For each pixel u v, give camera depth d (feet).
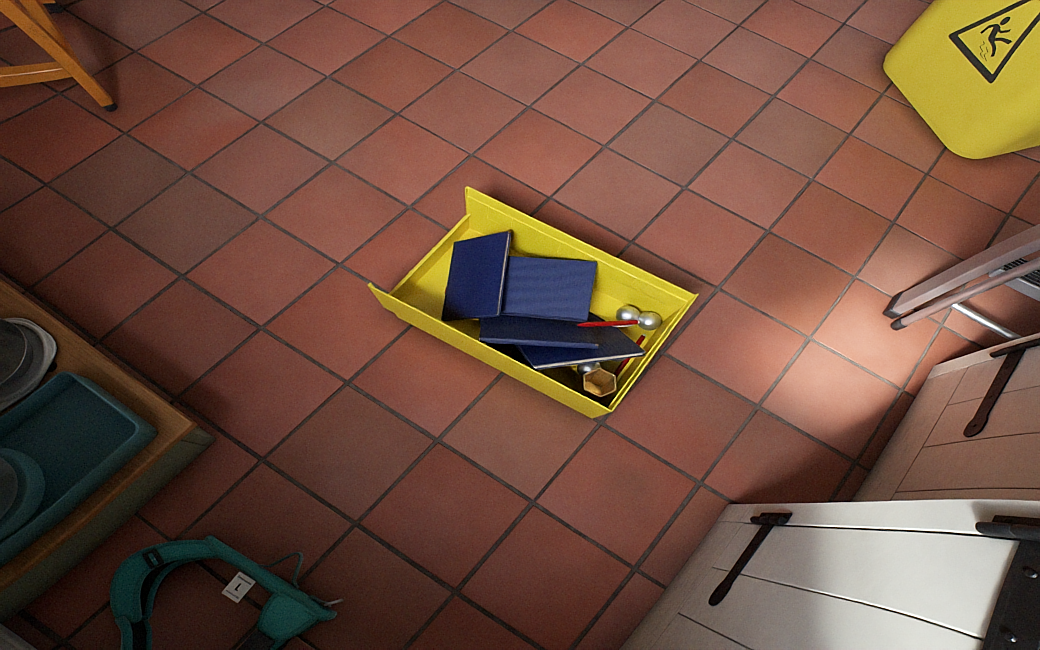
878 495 3.096
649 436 3.386
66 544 2.711
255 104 4.164
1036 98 3.780
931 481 2.777
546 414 3.402
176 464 3.057
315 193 3.900
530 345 3.247
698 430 3.417
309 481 3.185
